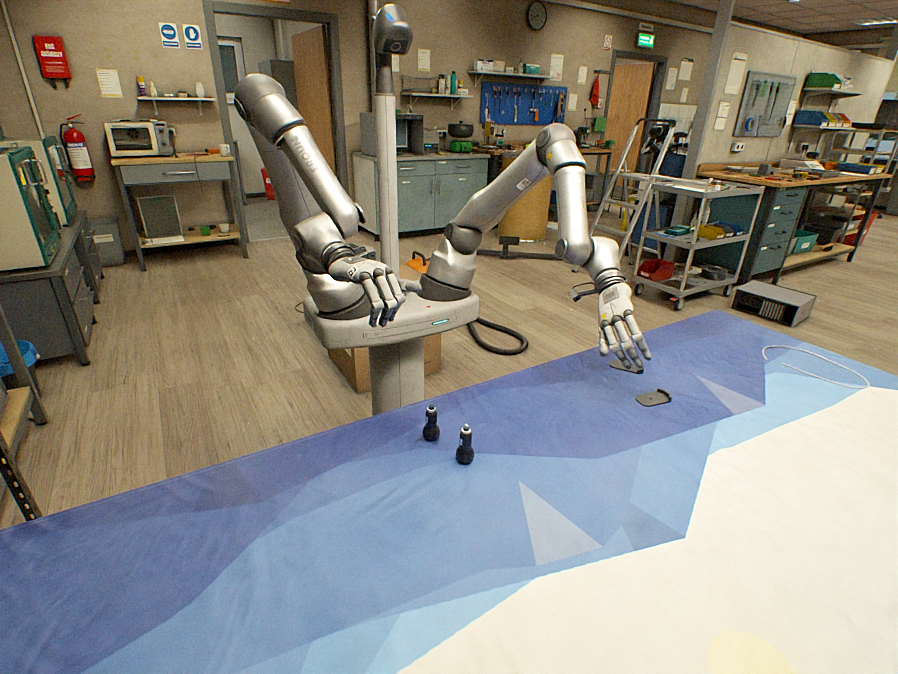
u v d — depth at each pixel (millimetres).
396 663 495
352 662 495
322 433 843
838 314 3557
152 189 4287
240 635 516
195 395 2338
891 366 2814
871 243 5728
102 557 598
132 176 3697
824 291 4031
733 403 966
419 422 881
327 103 4907
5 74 3491
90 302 2940
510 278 4088
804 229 4914
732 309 3583
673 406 951
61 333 2454
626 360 930
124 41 3781
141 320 3115
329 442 821
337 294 1194
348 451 801
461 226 1325
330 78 4810
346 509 686
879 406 968
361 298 1249
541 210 5122
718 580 594
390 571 596
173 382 2440
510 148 5434
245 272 4048
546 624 538
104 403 2251
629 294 967
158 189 4312
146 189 4263
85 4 3572
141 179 3736
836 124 4434
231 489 714
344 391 2411
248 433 2082
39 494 1716
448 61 5261
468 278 1376
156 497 694
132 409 2215
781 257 4015
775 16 7176
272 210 6413
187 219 4533
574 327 3201
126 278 3842
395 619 539
